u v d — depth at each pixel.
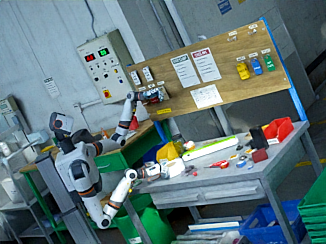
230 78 3.638
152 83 4.033
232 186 3.232
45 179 3.389
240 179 3.145
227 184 3.247
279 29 6.192
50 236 6.136
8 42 5.743
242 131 5.385
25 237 6.475
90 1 4.858
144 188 3.635
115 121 5.336
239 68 3.514
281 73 3.410
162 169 3.428
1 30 5.726
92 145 3.721
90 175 3.339
